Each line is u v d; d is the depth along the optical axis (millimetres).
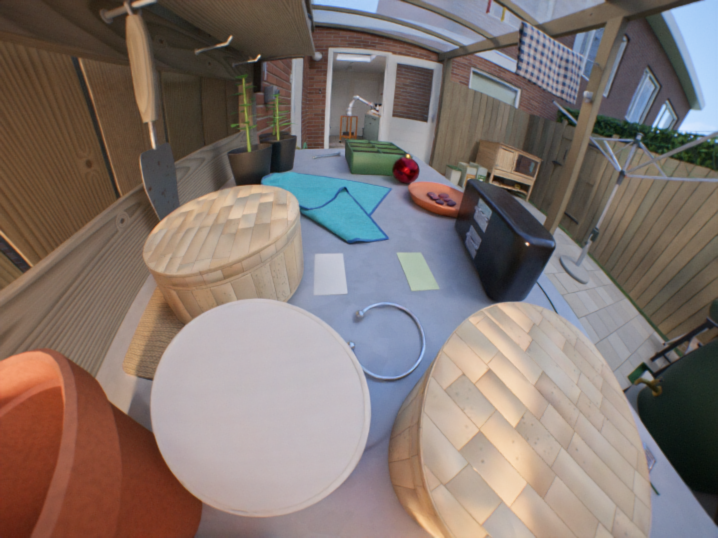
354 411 76
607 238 1822
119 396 93
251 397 75
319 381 84
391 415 126
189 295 127
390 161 460
